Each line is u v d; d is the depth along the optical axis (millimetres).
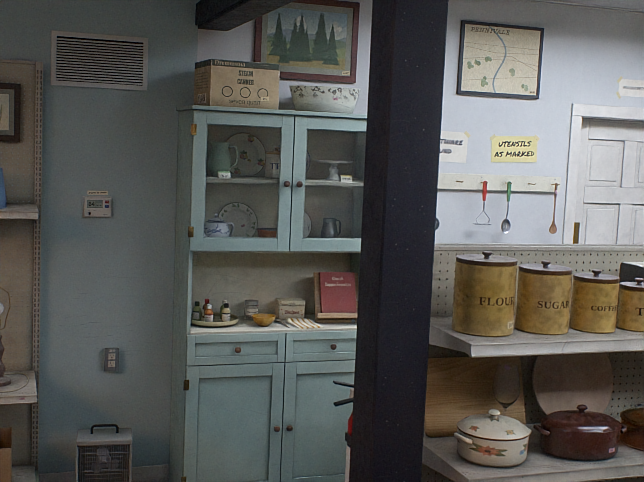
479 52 5081
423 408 2383
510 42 5136
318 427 4584
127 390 4667
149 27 4499
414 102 2277
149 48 4511
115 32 4449
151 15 4496
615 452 2608
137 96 4518
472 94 5101
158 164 4589
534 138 5272
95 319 4574
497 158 5208
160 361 4706
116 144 4511
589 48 5326
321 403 4575
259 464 4503
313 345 4526
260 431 4486
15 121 4276
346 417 4628
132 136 4532
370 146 2369
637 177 5649
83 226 4503
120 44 4446
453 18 5024
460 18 5038
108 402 4642
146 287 4639
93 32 4416
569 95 5318
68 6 4365
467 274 2488
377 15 2330
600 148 5531
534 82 5216
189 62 4582
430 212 2326
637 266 2794
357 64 4873
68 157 4444
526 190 5274
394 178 2283
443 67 2292
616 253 2952
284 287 4857
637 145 5623
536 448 2664
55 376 4541
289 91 4767
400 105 2266
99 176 4501
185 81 4586
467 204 5181
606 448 2576
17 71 4275
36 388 4455
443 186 5098
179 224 4524
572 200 5388
